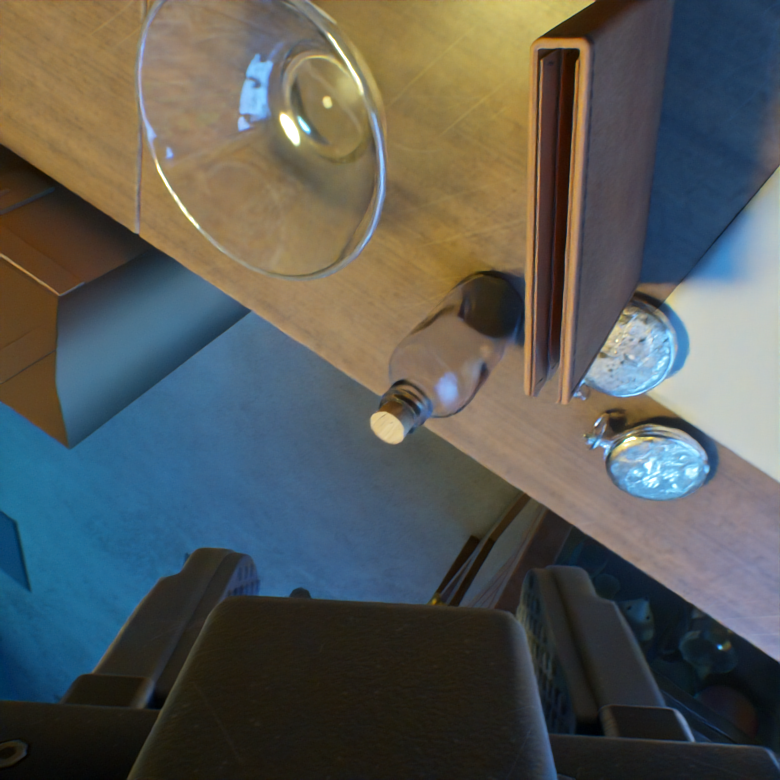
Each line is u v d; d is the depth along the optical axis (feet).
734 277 0.924
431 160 1.048
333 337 1.369
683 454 1.067
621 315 0.991
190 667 0.203
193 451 8.053
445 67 0.959
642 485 1.132
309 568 8.251
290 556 8.315
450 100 0.982
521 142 0.965
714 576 1.232
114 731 0.273
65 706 0.285
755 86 0.795
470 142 1.002
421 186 1.082
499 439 1.302
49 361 1.918
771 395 0.991
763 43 0.769
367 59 1.008
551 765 0.176
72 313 1.470
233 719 0.183
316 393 6.360
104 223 1.579
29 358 1.900
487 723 0.184
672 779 0.259
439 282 1.168
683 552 1.236
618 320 0.995
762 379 0.985
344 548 7.616
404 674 0.201
